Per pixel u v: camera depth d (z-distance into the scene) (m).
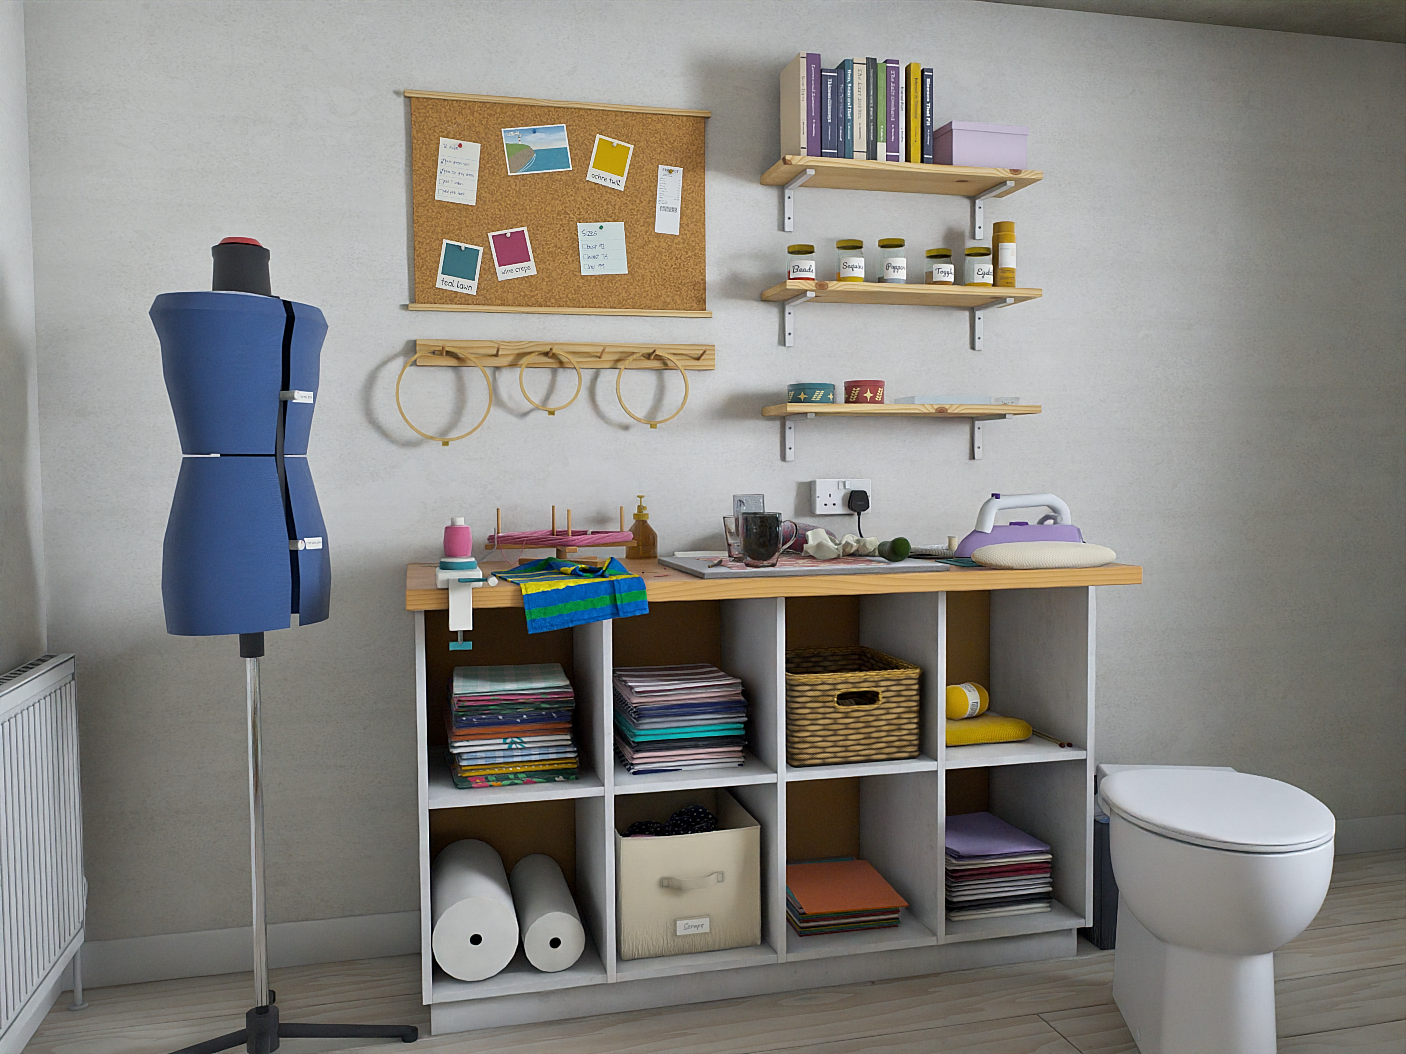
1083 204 3.039
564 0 2.687
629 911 2.407
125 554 2.514
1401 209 3.285
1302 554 3.259
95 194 2.466
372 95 2.593
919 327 2.943
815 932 2.541
